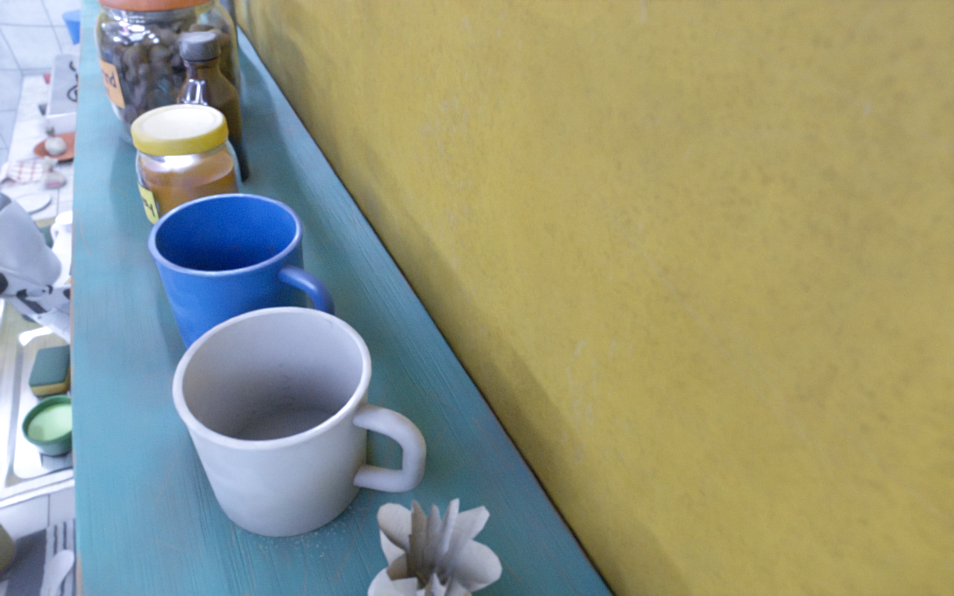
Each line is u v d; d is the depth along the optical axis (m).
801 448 0.168
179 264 0.368
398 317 0.417
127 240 0.456
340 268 0.454
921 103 0.119
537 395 0.308
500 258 0.309
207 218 0.373
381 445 0.333
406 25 0.348
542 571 0.286
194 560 0.272
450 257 0.370
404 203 0.423
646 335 0.219
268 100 0.685
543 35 0.233
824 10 0.132
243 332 0.292
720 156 0.171
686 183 0.185
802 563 0.176
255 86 0.714
